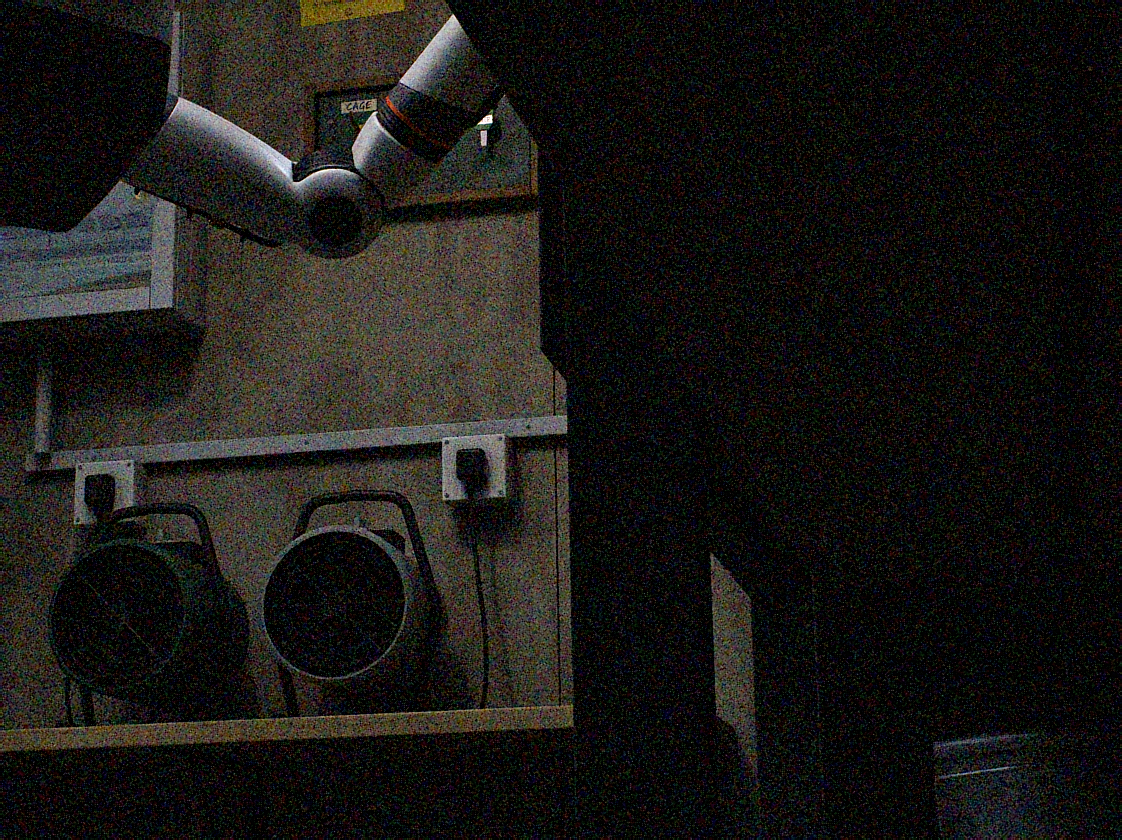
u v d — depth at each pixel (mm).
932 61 391
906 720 918
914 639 925
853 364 585
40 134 1651
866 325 550
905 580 910
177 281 2921
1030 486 737
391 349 2944
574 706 1169
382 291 2967
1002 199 462
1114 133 426
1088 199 509
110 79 1628
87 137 1659
